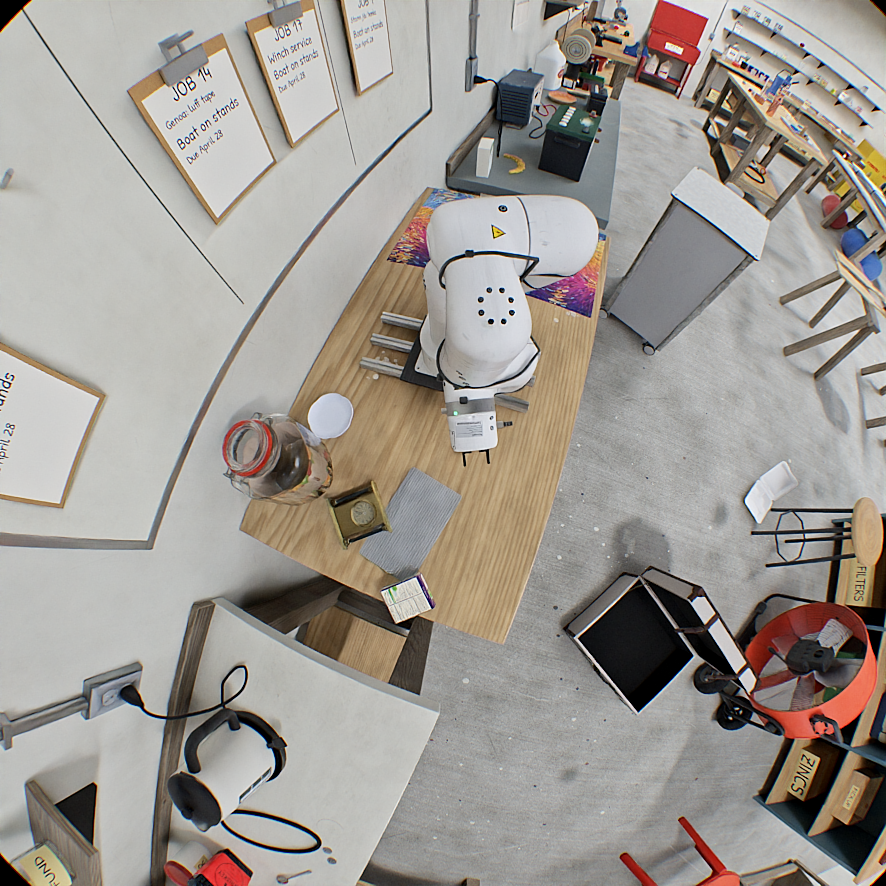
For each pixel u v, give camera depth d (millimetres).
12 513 169
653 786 1077
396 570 619
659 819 1001
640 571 1405
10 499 159
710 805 987
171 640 470
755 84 2249
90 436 258
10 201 94
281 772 478
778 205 1980
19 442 164
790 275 1966
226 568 627
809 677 795
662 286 1294
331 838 430
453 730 1225
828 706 585
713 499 1485
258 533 638
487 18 630
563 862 957
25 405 164
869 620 1085
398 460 677
